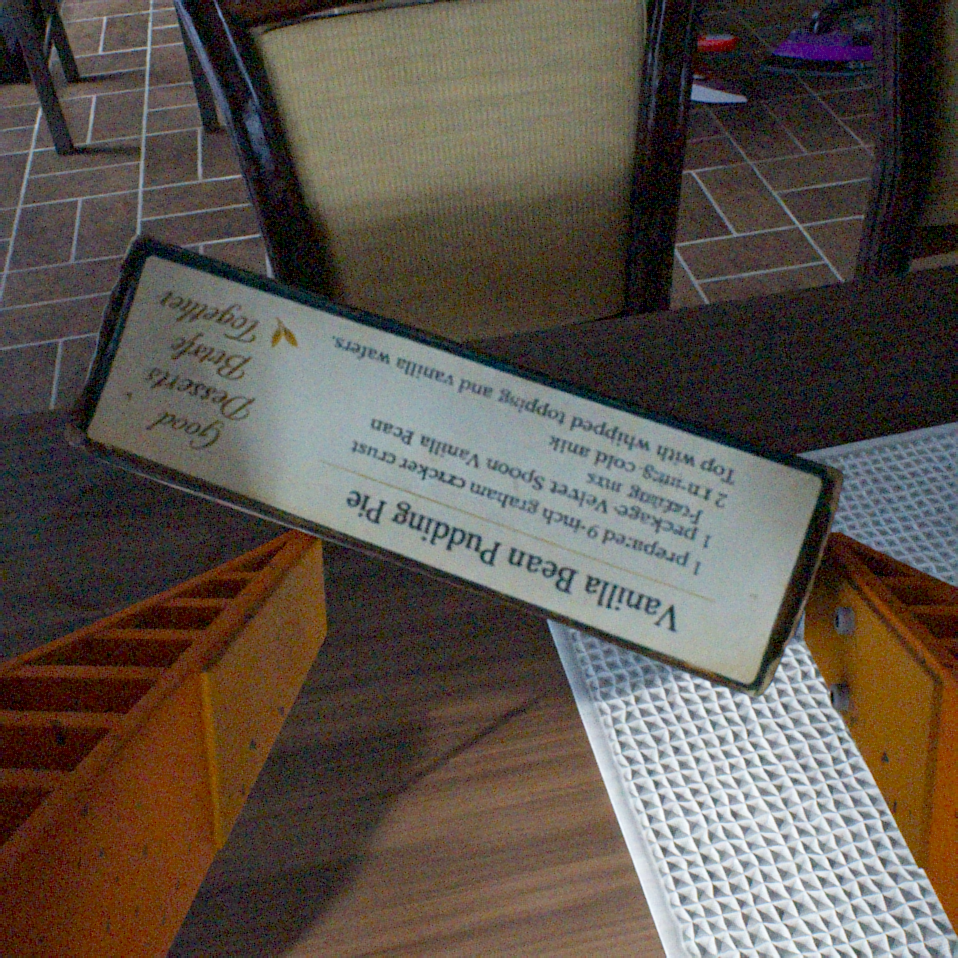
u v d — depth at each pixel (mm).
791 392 669
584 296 1026
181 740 112
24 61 2958
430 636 549
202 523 615
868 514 589
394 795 486
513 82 909
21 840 82
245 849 471
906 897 438
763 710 505
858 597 140
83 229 2305
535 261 997
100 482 643
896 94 1031
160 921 106
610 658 530
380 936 441
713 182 2309
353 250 964
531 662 534
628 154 962
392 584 575
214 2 851
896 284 744
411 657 540
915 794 117
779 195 2258
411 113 909
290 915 449
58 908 85
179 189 2407
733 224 2187
